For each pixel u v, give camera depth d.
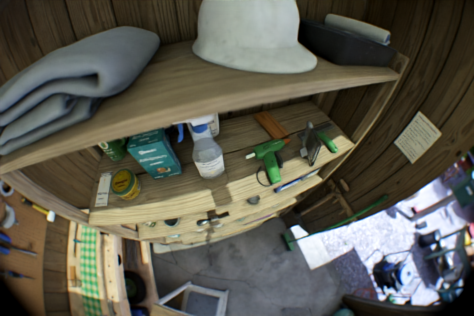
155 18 0.290
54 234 0.388
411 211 1.078
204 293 0.815
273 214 1.188
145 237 0.507
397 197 0.420
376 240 1.017
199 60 0.214
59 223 0.490
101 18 0.224
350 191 0.772
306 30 0.244
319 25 0.201
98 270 0.430
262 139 0.533
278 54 0.181
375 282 0.609
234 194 0.386
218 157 0.363
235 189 0.397
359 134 0.462
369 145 0.614
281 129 0.546
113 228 0.370
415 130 0.337
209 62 0.205
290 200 0.960
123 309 0.291
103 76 0.101
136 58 0.160
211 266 1.125
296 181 0.674
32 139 0.081
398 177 0.428
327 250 1.135
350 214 0.743
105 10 0.216
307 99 0.713
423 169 0.293
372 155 0.597
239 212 0.633
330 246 1.163
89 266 0.421
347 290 0.688
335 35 0.185
